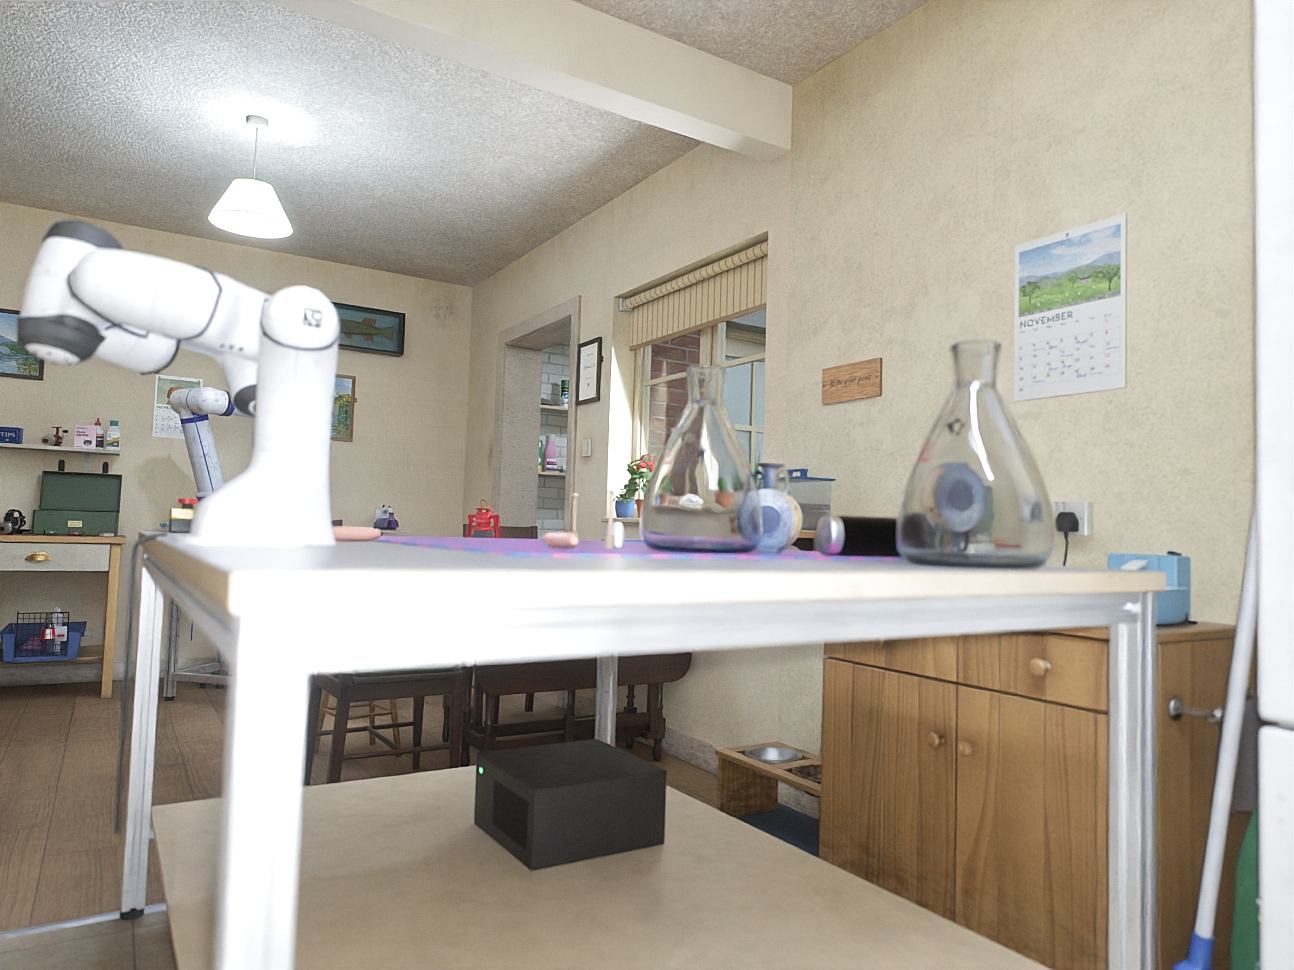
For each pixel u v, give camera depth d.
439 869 1.717
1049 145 2.258
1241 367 1.842
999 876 1.809
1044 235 2.256
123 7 2.800
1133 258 2.053
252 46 3.008
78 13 2.841
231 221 3.607
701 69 2.943
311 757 3.015
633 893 1.632
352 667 0.684
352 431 5.502
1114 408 2.072
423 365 5.775
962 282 2.470
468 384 5.937
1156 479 1.979
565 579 0.776
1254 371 1.820
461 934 1.448
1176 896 1.585
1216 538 1.865
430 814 2.040
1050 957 1.704
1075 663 1.693
